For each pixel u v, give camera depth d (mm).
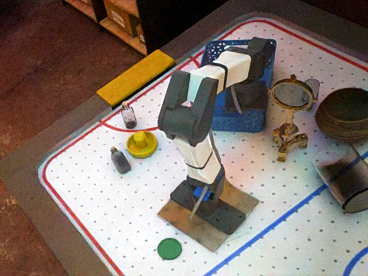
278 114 1352
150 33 2601
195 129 908
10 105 2997
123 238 1288
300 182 1212
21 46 3324
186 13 2645
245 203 1219
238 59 1001
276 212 1188
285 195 1206
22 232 2398
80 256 1274
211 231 1206
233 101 1208
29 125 2834
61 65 3058
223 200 1245
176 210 1273
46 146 1551
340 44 1396
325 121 1194
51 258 2254
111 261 1260
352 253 1073
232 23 1610
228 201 1238
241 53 1042
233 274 1134
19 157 1562
